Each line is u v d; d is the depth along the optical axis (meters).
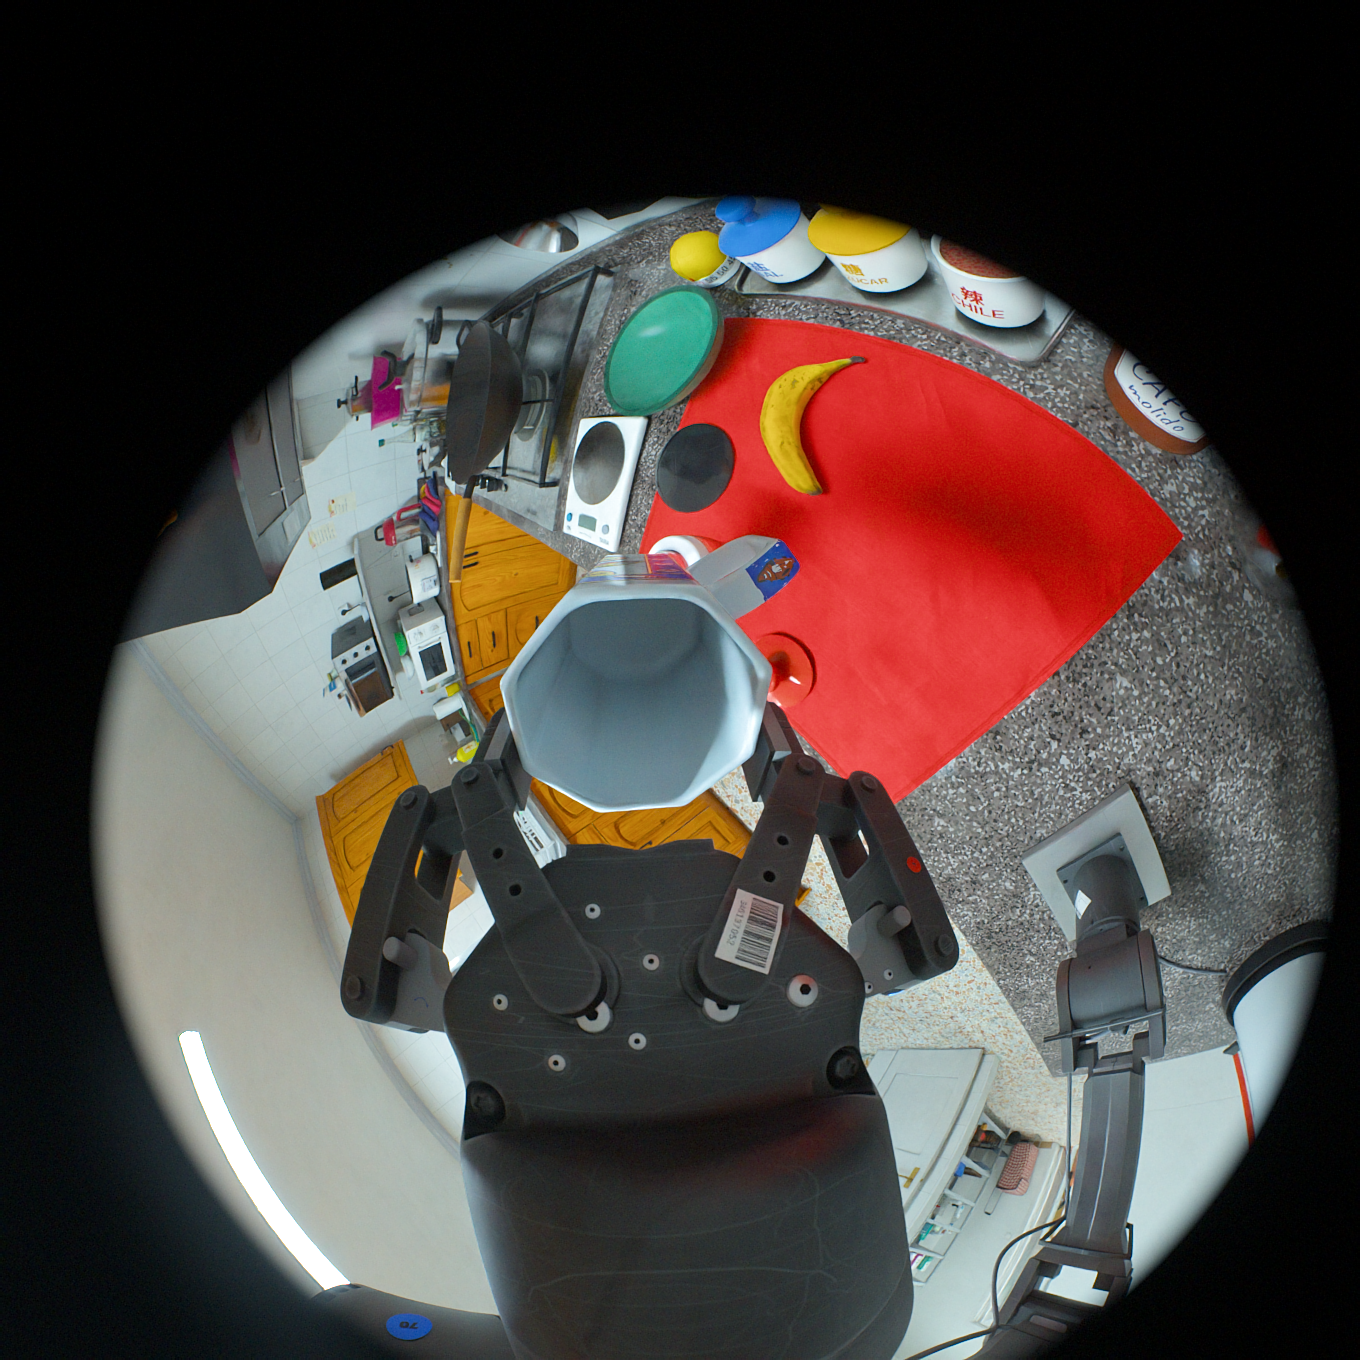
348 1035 0.880
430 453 0.422
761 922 0.054
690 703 0.137
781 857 0.066
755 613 0.326
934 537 0.168
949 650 0.219
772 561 0.077
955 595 0.188
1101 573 0.087
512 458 0.350
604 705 0.144
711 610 0.068
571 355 0.132
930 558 0.182
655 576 0.070
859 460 0.157
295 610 0.598
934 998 1.659
